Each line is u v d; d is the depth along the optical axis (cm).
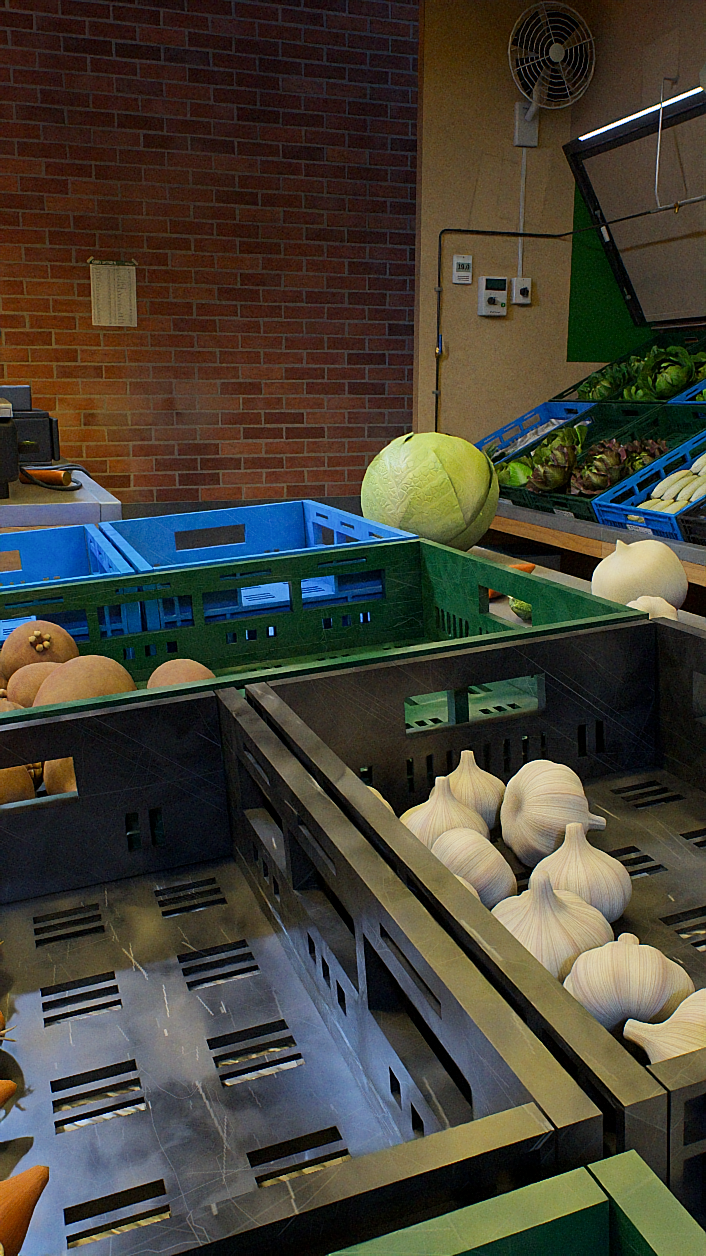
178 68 479.2
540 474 325.3
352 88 507.0
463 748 67.0
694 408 339.9
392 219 527.0
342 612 106.3
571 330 435.7
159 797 60.8
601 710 69.9
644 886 56.2
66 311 485.4
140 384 503.3
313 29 495.1
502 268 419.6
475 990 30.7
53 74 463.0
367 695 63.9
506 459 384.1
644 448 325.7
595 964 41.6
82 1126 42.7
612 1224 23.1
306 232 514.3
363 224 522.7
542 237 422.5
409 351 544.9
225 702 59.2
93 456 503.1
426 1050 37.0
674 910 53.6
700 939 50.9
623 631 69.1
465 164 405.5
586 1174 23.6
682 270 400.3
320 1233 24.3
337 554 104.8
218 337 510.7
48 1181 38.3
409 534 111.9
